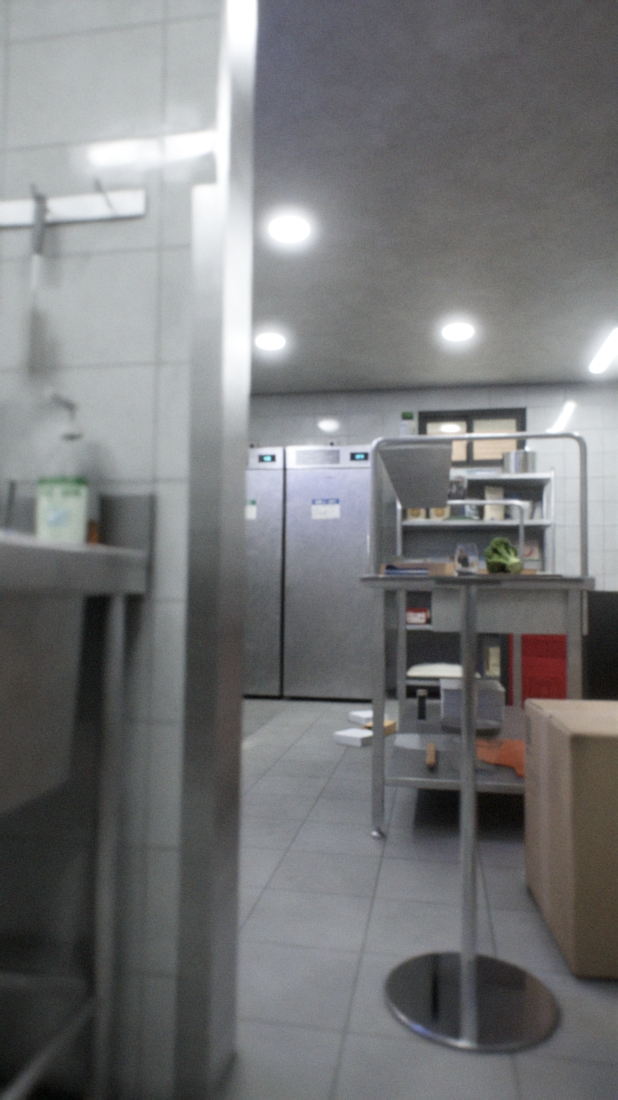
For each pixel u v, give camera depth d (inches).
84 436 48.28
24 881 47.16
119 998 45.58
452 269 154.22
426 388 241.73
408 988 57.66
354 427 245.27
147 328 47.93
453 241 142.08
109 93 49.43
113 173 49.03
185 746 45.73
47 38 50.52
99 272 48.78
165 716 46.14
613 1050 50.94
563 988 58.82
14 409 49.31
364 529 212.12
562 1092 46.57
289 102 102.69
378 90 100.06
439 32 89.76
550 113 104.45
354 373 227.20
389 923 69.88
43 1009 46.42
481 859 87.14
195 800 45.41
